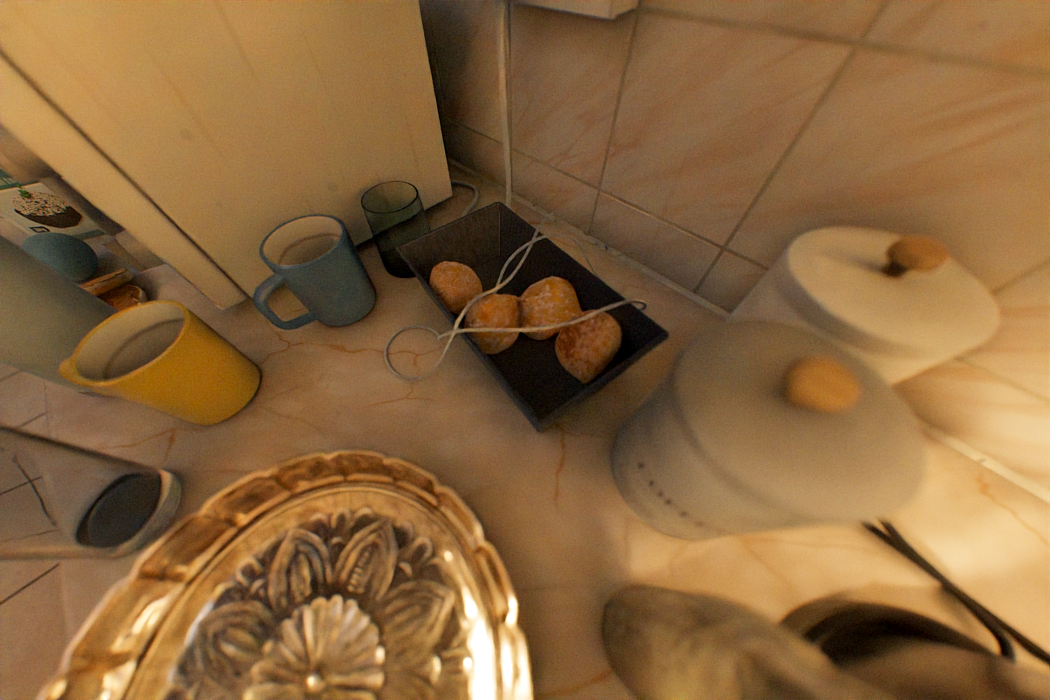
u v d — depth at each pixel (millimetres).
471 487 269
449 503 230
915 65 183
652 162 320
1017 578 221
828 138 223
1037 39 155
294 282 308
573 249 430
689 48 250
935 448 270
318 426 306
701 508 174
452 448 288
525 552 242
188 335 257
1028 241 189
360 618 206
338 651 198
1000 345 220
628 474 233
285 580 219
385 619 205
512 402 311
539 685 202
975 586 220
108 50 221
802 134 232
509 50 365
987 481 255
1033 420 230
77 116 229
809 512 126
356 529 235
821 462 133
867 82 198
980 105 175
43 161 250
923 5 170
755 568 231
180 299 410
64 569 250
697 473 157
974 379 240
